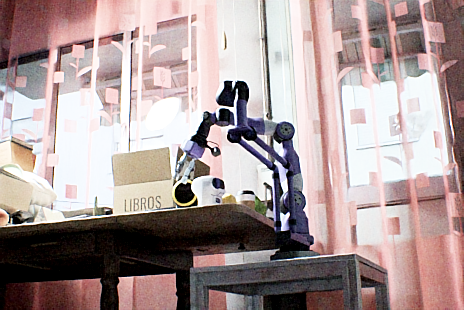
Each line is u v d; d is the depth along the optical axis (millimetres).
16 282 2873
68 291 3021
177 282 2556
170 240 2309
